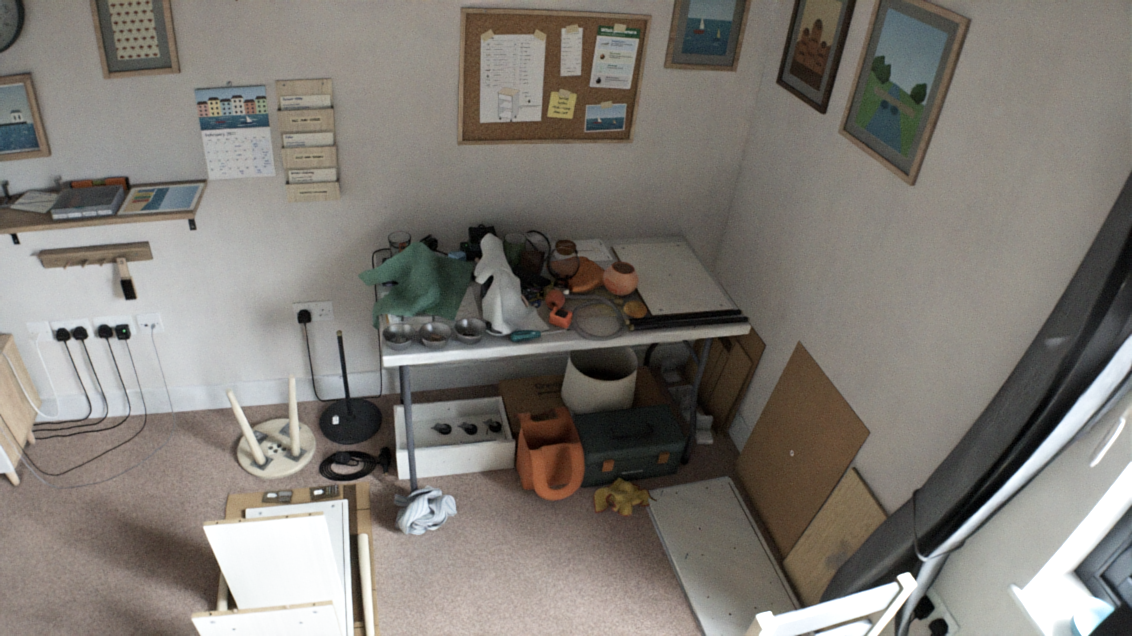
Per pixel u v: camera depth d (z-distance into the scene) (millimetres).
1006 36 1374
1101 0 1123
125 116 1937
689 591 2197
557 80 2233
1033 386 1271
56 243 2105
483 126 2267
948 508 1477
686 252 2573
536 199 2494
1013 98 1384
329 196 2247
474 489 2494
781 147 2338
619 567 2276
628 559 2306
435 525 2304
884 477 1925
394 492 2444
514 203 2482
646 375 2953
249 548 1809
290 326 2554
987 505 1355
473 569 2219
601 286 2358
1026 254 1398
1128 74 1096
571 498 2502
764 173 2462
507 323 2077
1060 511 1326
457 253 2304
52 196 1947
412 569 2194
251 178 2173
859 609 1364
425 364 2828
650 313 2239
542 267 2406
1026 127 1360
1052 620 1356
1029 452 1363
